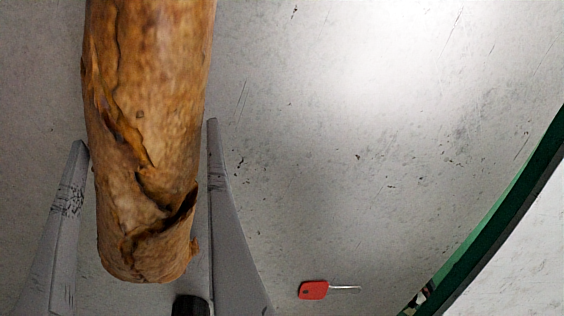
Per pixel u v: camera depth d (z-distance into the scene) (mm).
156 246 168
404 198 228
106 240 169
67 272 124
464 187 229
